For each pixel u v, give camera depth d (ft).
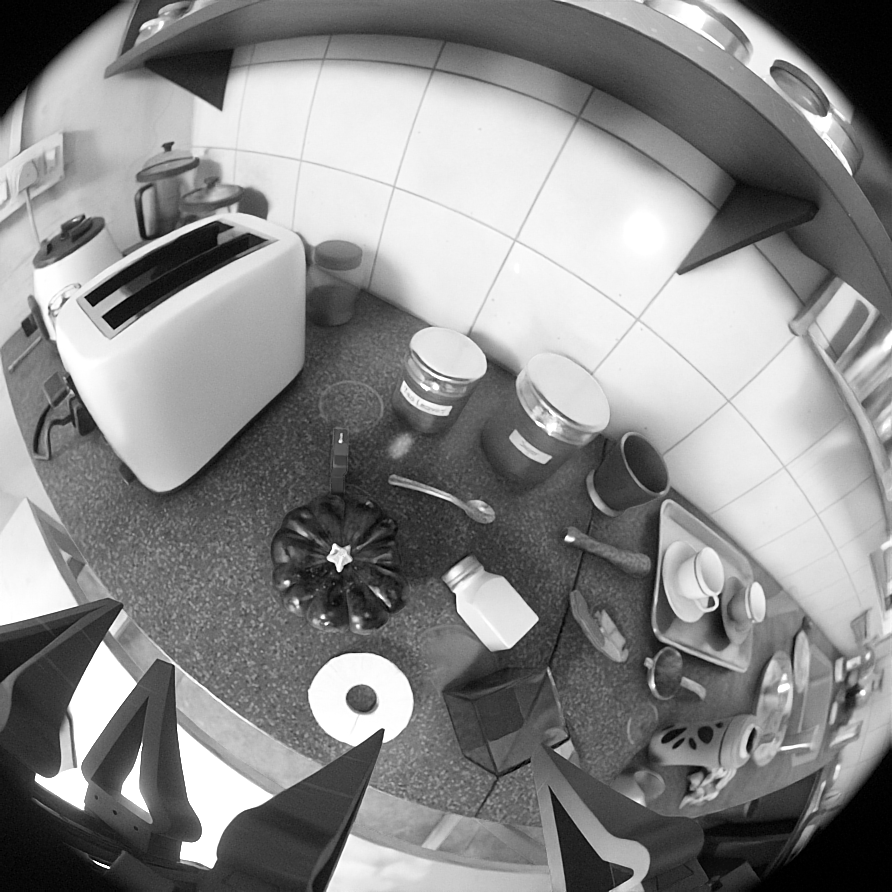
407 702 0.825
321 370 1.447
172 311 0.610
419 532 1.193
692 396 1.393
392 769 0.718
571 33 0.303
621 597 1.280
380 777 0.692
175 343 0.646
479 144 1.058
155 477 0.834
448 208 1.341
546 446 1.216
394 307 1.846
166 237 0.756
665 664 1.141
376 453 1.312
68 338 0.469
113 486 0.873
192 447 0.903
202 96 0.924
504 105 0.882
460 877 0.579
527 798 0.721
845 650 1.545
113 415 0.585
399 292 1.797
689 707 1.027
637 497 1.292
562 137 0.902
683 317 1.181
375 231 1.572
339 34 0.712
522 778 0.770
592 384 1.277
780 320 0.893
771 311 0.900
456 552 1.193
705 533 1.618
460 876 0.583
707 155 0.633
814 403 0.967
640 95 0.504
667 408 1.514
